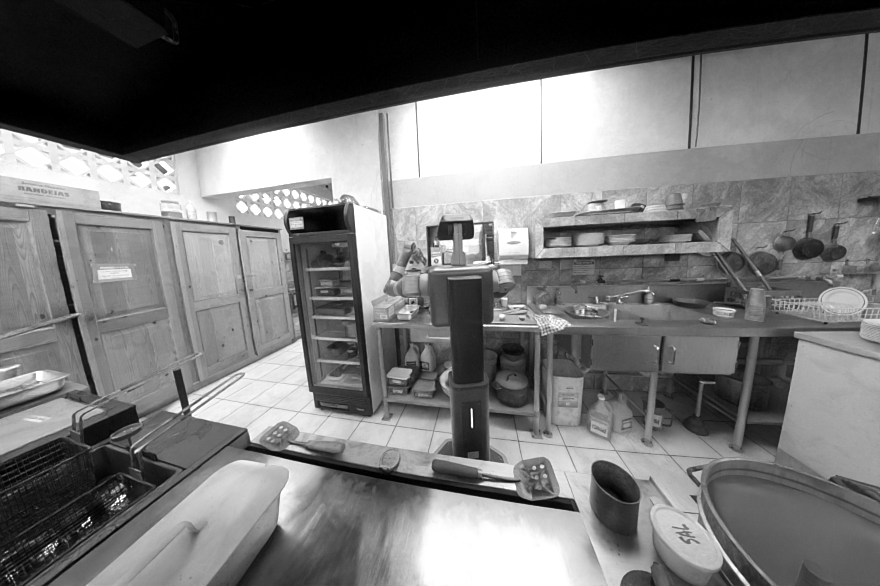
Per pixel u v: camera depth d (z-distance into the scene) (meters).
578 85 1.732
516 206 1.879
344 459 0.570
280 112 0.614
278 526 0.375
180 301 1.987
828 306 1.225
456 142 1.965
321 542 0.352
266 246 2.843
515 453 1.350
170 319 1.888
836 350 0.922
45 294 1.270
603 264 1.803
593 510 0.428
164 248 1.867
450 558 0.330
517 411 1.478
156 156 0.793
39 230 1.253
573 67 0.501
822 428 0.958
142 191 2.051
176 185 2.330
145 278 1.731
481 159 1.942
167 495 0.421
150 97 0.720
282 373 2.403
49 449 0.472
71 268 1.340
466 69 0.507
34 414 0.613
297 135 2.195
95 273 1.451
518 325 1.389
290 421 1.678
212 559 0.263
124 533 0.351
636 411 1.636
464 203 1.959
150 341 1.741
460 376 0.765
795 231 1.526
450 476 0.518
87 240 1.420
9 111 0.552
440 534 0.362
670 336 1.233
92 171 1.752
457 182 1.956
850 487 0.681
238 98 0.690
